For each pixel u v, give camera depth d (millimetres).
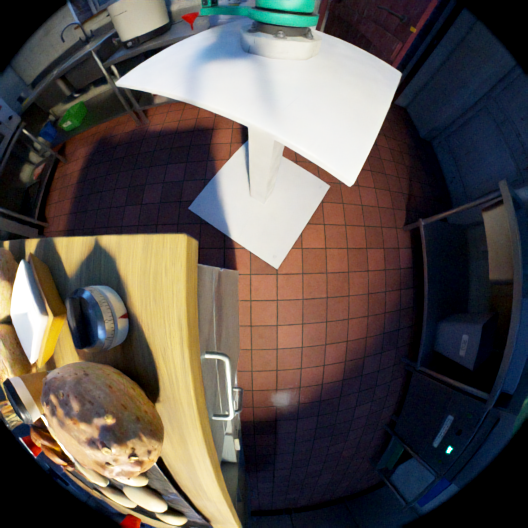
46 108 497
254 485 716
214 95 207
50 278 125
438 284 887
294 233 1072
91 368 83
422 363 799
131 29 341
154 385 127
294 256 1065
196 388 140
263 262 1051
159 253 147
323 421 897
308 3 114
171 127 1168
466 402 313
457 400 381
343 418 902
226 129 1180
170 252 148
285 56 226
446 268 909
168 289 143
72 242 142
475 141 745
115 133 1149
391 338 1014
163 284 143
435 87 848
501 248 384
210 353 254
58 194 1033
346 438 862
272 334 991
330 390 943
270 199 1096
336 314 1026
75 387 56
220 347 377
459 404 351
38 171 826
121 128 1159
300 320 1011
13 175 582
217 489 96
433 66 674
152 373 129
